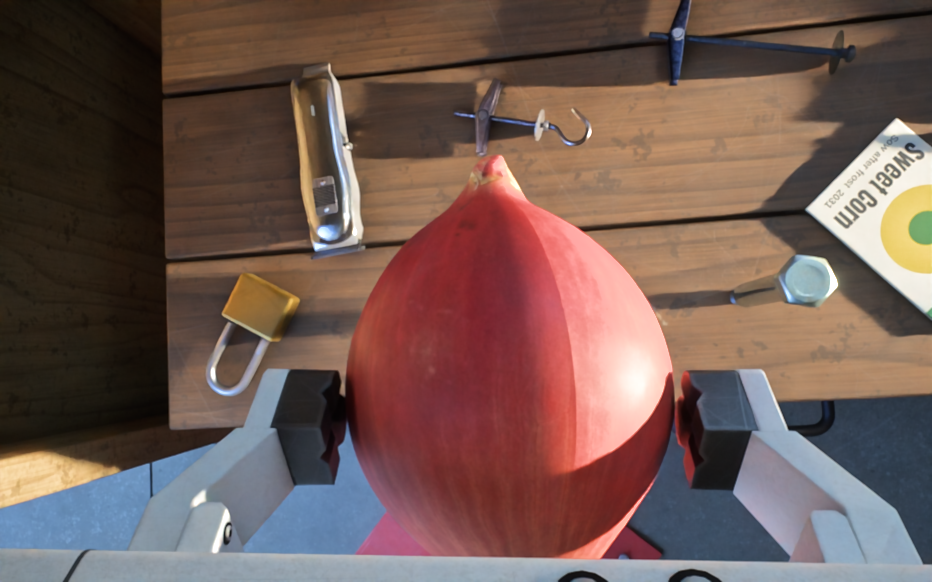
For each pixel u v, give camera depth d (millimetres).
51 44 787
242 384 520
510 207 148
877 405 1289
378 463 135
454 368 124
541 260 133
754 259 492
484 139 512
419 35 537
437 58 534
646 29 515
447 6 536
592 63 518
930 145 483
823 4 500
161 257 978
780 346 485
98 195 851
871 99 490
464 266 133
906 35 491
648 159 507
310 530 1408
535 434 121
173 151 556
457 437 123
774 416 129
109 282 860
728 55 505
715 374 138
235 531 121
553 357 123
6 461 568
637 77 513
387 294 140
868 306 480
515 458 121
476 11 533
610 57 516
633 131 510
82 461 657
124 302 887
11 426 692
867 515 111
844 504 113
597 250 144
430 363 126
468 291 129
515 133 521
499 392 122
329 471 140
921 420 1278
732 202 497
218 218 546
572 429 121
